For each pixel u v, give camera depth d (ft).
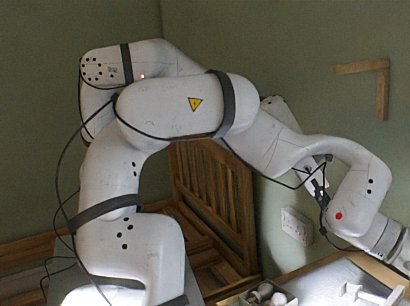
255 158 2.169
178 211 8.475
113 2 6.957
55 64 6.683
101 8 6.869
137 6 7.219
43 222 7.231
